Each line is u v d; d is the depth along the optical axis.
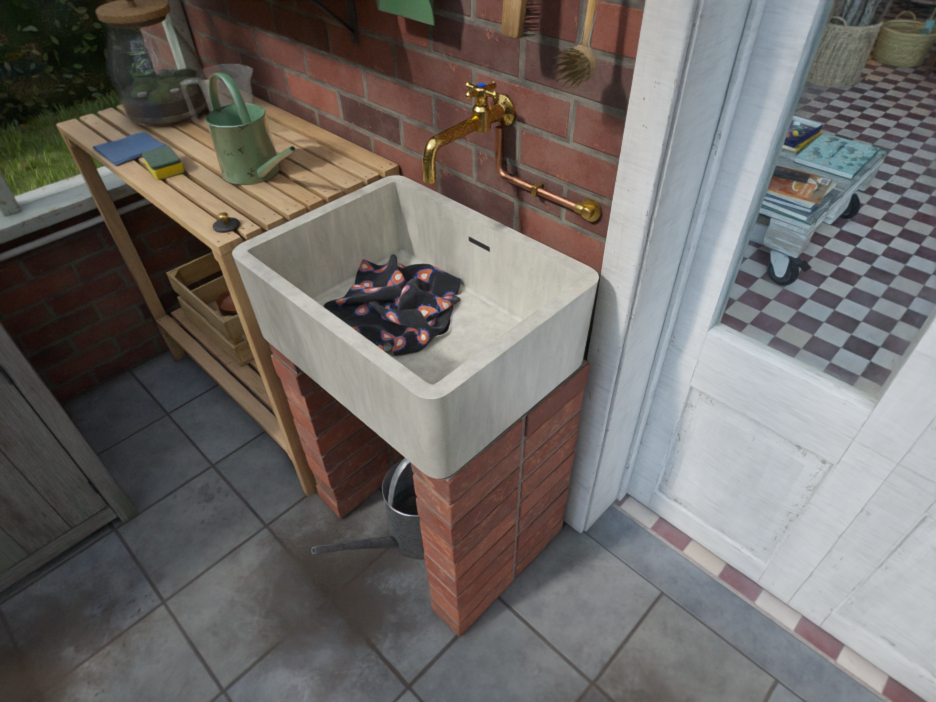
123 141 1.493
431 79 1.183
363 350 0.936
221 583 1.574
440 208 1.264
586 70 0.833
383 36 1.217
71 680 1.408
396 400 0.931
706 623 1.480
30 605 1.540
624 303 1.104
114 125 1.599
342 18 1.278
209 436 1.928
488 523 1.231
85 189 1.789
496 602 1.526
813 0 0.833
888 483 1.132
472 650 1.443
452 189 1.311
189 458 1.866
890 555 1.219
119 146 1.475
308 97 1.527
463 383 0.886
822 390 1.130
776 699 1.357
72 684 1.402
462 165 1.248
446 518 1.100
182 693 1.385
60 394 2.015
